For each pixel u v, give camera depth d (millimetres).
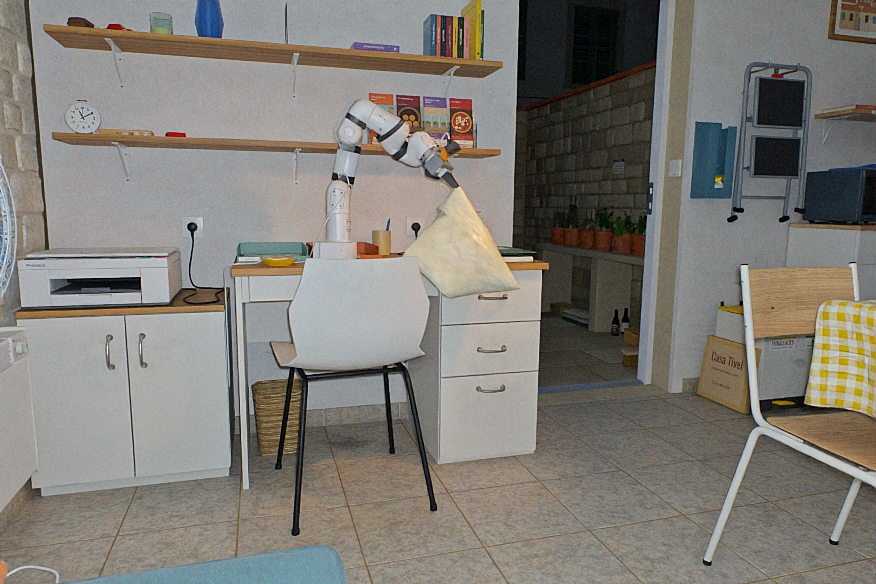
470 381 2199
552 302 5456
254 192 2400
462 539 1732
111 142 2086
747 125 3012
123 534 1741
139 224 2300
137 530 1762
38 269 1833
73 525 1786
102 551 1654
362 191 2520
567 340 4320
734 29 2913
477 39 2346
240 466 2198
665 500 1974
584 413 2798
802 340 2831
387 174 2540
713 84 2923
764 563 1629
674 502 1962
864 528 1813
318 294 1698
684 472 2185
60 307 1864
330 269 1683
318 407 2599
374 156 2514
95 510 1874
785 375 2832
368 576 1555
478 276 1974
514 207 6430
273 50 2157
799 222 3192
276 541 1712
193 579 845
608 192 4907
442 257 1956
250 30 2312
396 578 1548
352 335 1753
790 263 3164
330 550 937
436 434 2237
